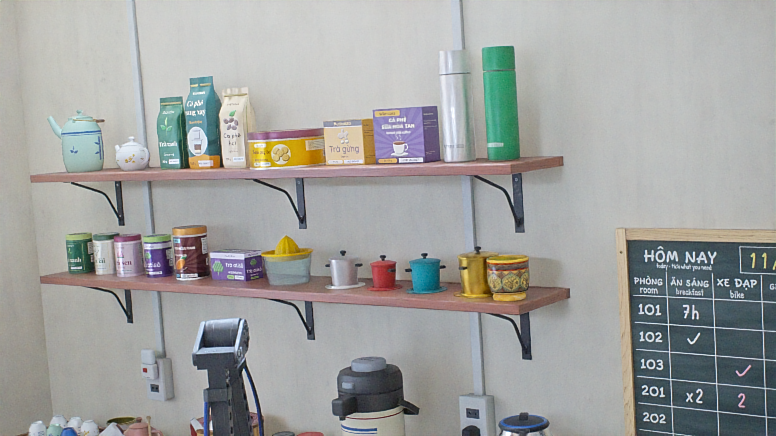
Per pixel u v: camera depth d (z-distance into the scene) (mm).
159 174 3076
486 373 2796
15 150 3718
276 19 3059
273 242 3159
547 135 2622
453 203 2795
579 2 2537
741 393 2410
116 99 3469
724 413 2437
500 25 2661
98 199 3572
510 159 2539
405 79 2836
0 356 3683
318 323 3097
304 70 3023
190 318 3390
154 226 3434
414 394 2934
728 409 2431
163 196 3397
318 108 3010
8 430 3708
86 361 3700
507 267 2498
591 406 2637
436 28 2765
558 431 2696
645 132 2481
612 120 2523
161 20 3316
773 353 2360
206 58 3228
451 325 2841
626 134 2508
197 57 3248
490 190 2729
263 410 3257
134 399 3582
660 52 2440
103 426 3688
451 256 2817
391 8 2836
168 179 3058
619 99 2508
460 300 2563
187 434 3457
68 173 3343
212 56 3213
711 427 2458
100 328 3639
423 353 2902
